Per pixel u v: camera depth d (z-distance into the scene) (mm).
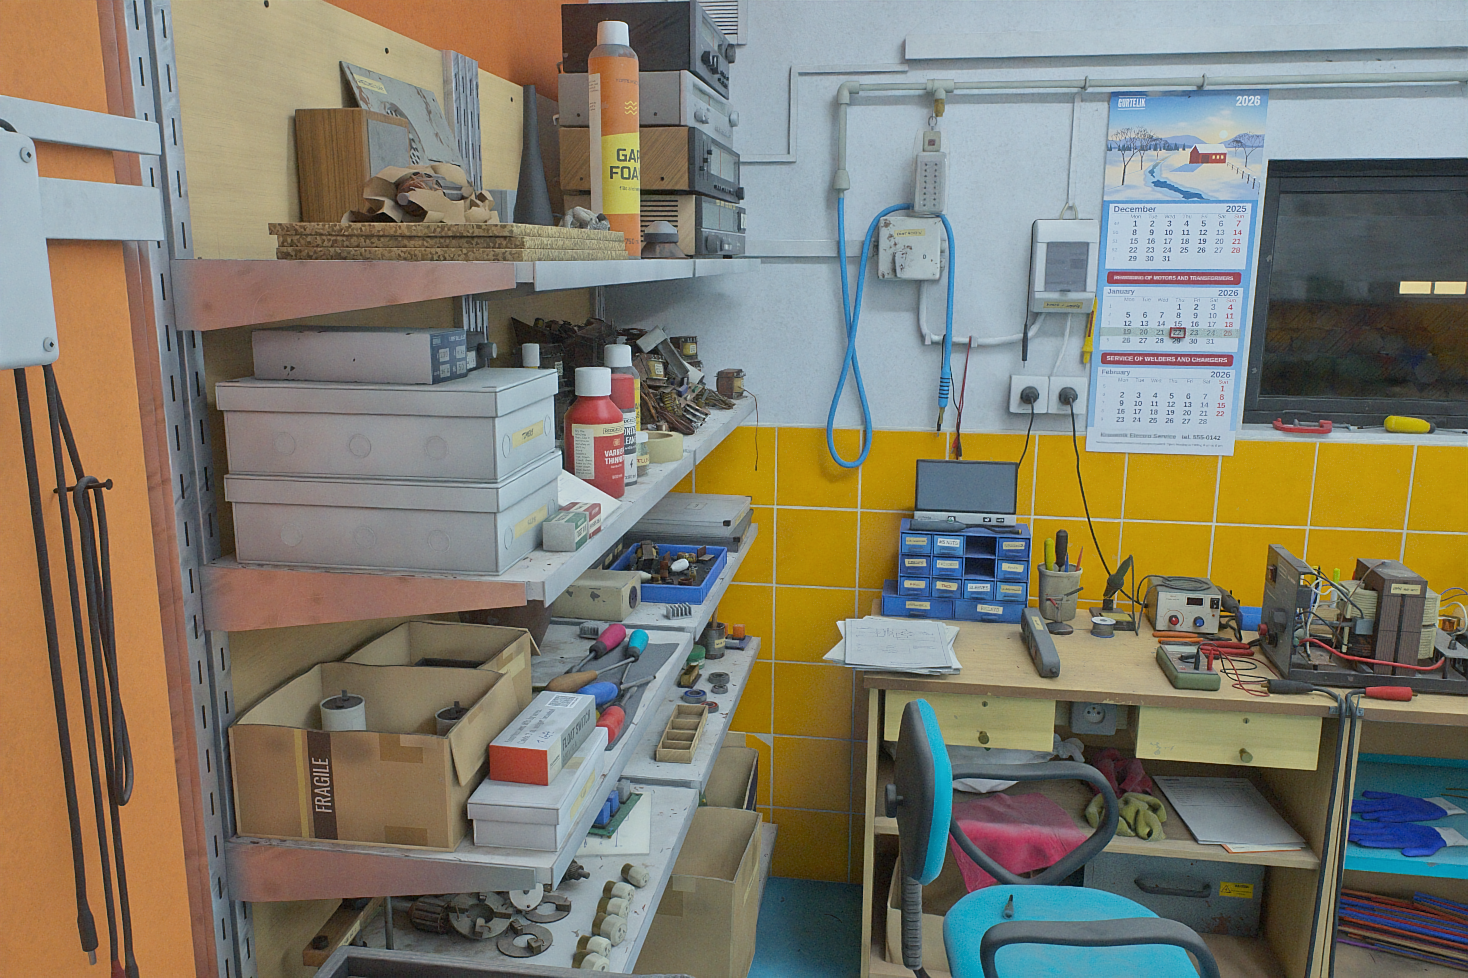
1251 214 2518
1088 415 2658
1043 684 2225
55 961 770
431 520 1160
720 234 2272
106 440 798
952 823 2062
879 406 2739
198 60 1189
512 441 1184
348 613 1178
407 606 1166
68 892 779
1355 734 2160
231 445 1176
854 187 2646
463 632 1622
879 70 2576
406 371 1152
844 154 2596
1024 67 2539
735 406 2482
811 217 2674
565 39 2080
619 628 1879
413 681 1419
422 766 1220
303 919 1465
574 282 1202
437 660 1595
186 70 1170
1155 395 2624
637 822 1891
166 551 1162
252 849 1254
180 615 1175
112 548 808
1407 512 2599
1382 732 2648
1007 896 1999
